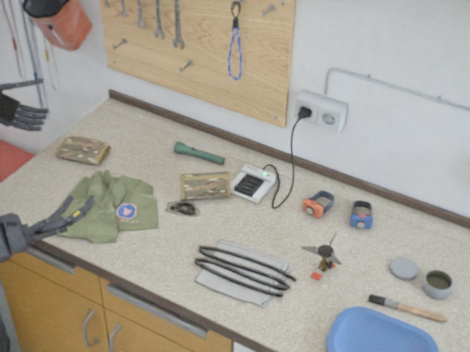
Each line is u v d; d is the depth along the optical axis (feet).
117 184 6.706
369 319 5.689
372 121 6.462
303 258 6.238
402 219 6.622
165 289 5.955
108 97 8.095
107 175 6.860
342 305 5.859
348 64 6.249
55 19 6.991
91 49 7.787
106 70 7.857
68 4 7.015
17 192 6.819
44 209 6.650
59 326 7.341
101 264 6.152
